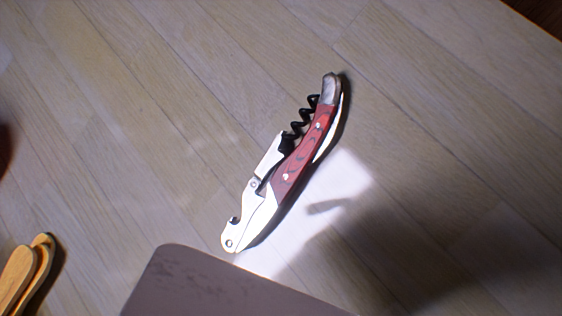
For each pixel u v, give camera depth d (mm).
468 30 192
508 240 180
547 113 176
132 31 289
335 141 218
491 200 184
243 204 229
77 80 312
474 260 185
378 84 209
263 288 83
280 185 219
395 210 202
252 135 241
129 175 282
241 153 243
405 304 197
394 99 205
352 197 212
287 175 218
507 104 183
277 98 235
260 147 238
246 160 241
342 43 219
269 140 235
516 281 177
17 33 350
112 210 287
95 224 294
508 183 181
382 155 206
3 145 349
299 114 222
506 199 181
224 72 252
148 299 63
